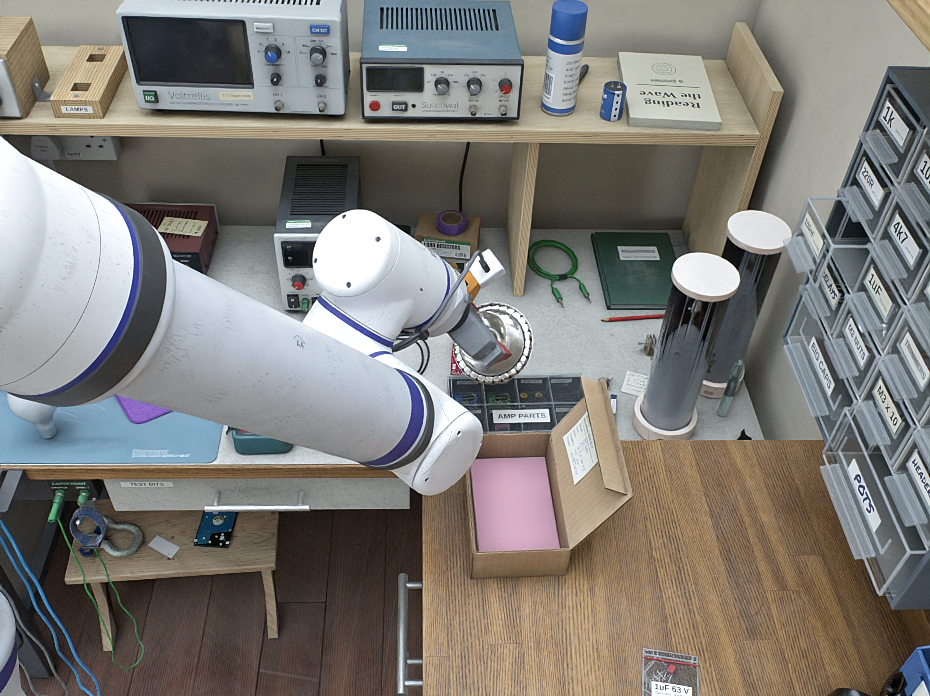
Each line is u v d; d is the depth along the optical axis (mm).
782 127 1425
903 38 1071
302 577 2058
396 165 1721
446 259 1716
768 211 1481
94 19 1502
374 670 1910
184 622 1970
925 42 645
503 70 1317
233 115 1370
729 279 1224
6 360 480
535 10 1519
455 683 964
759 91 1399
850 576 1077
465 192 1770
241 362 636
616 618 1026
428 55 1318
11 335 468
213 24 1260
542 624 1017
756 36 1536
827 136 1269
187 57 1294
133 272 523
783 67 1422
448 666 977
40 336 481
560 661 987
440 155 1709
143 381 581
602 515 992
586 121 1399
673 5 1521
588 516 1014
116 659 1904
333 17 1253
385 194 1767
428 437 894
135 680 1874
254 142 1675
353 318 1011
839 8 1234
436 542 1087
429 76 1317
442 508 1122
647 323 1612
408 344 1071
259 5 1273
